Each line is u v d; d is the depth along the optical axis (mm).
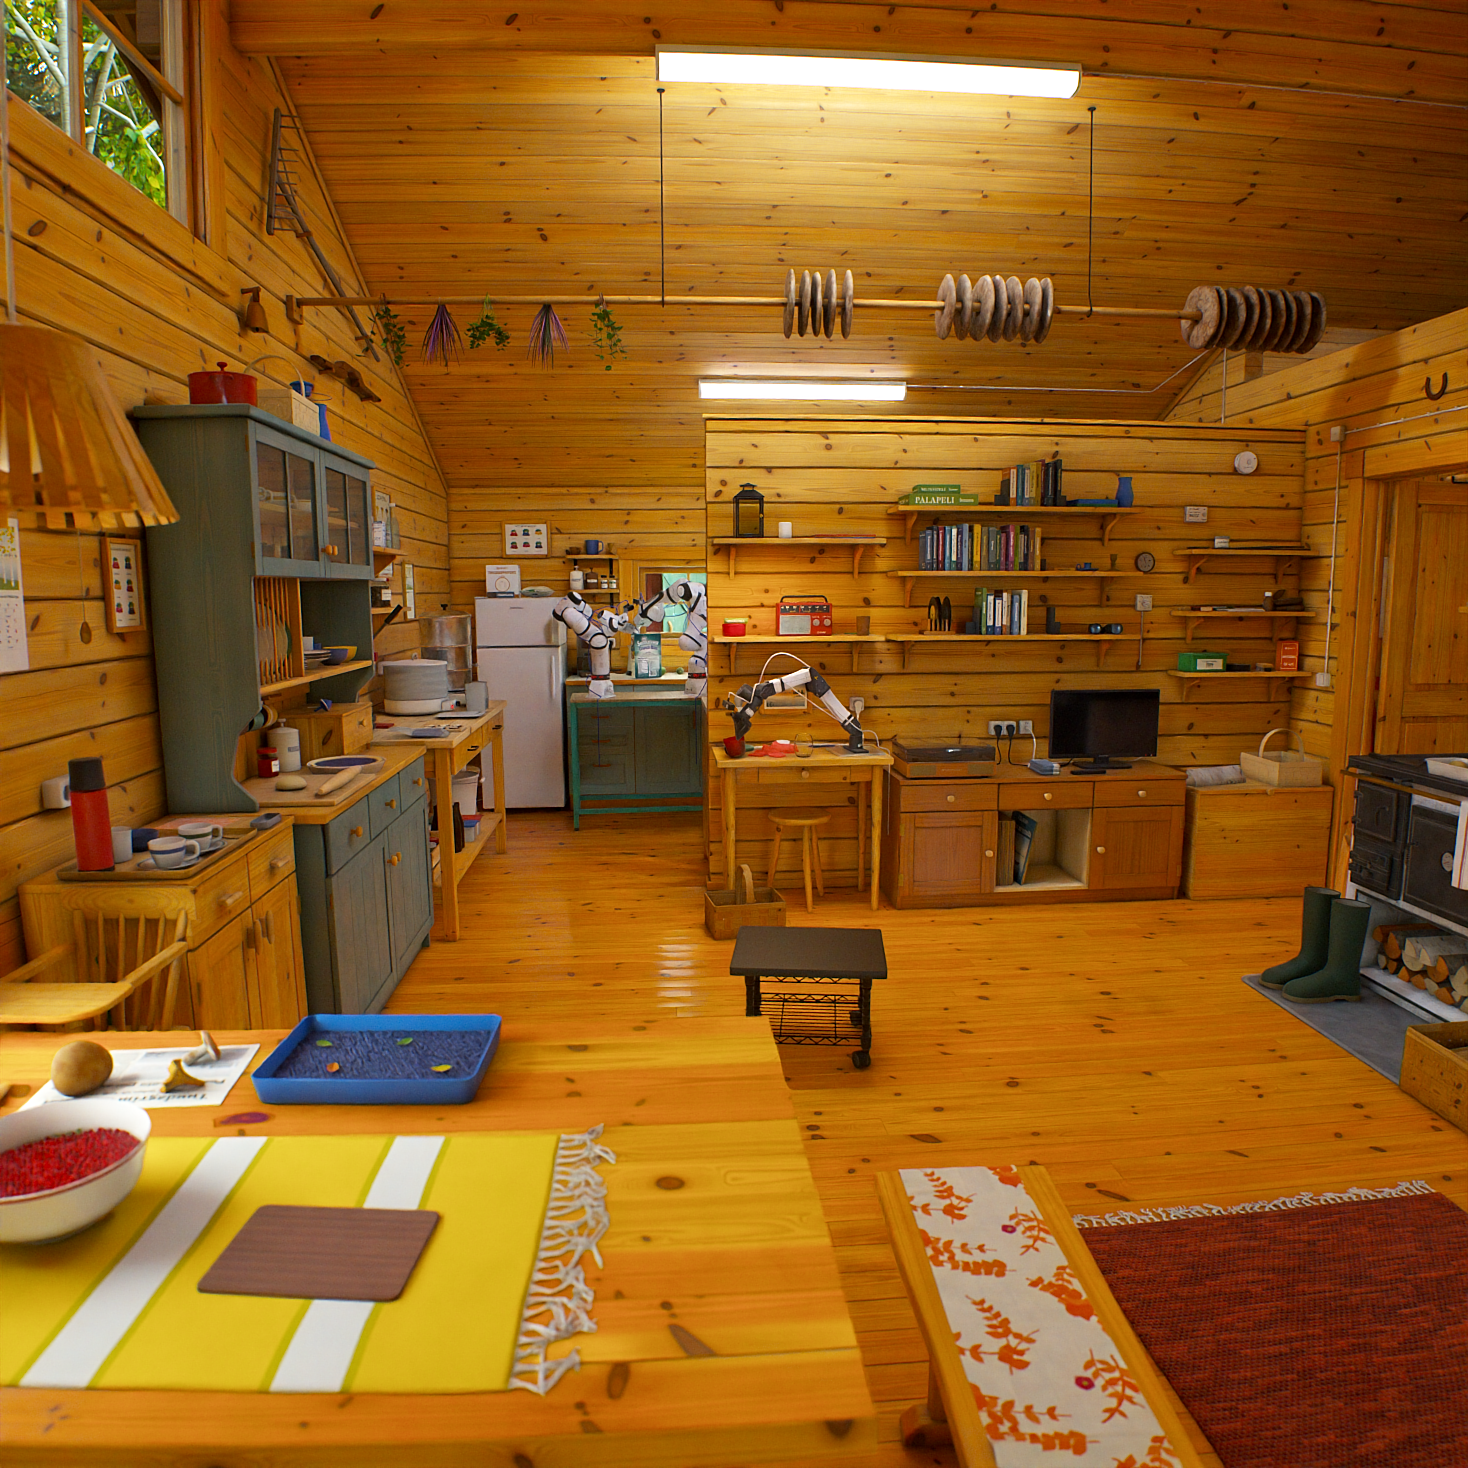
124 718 2722
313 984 3012
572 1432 901
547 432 6503
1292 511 5085
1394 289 5278
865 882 5189
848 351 5775
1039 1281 1544
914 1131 2817
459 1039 1686
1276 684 5146
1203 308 4247
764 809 5111
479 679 6770
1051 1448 1216
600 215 4673
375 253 4842
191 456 2784
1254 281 5224
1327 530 4894
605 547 7302
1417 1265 2155
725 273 5100
